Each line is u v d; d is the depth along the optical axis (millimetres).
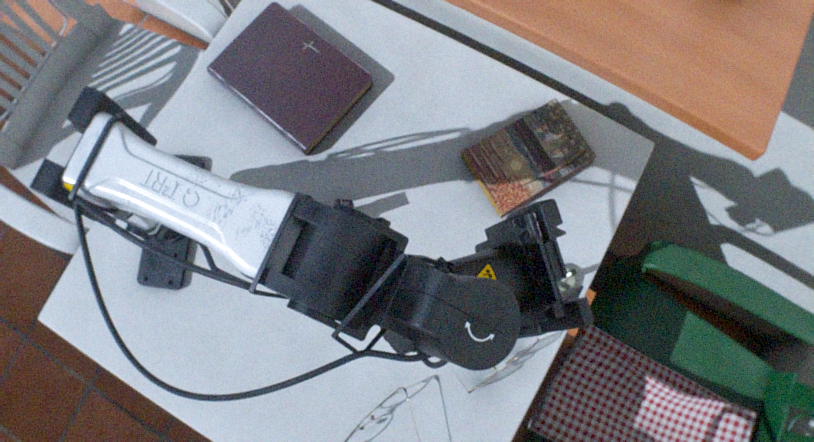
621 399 1098
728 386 1120
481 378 833
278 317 857
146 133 512
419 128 915
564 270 449
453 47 944
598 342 1131
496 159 879
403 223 883
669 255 952
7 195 1005
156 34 1300
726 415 1071
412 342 410
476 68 935
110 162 427
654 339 1145
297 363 842
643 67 455
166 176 422
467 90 927
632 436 1068
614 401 1097
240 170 906
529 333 506
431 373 836
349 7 964
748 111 446
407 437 817
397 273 406
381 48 946
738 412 1068
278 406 829
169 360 845
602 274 1186
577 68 913
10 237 1636
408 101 925
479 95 925
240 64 914
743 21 464
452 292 363
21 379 1545
